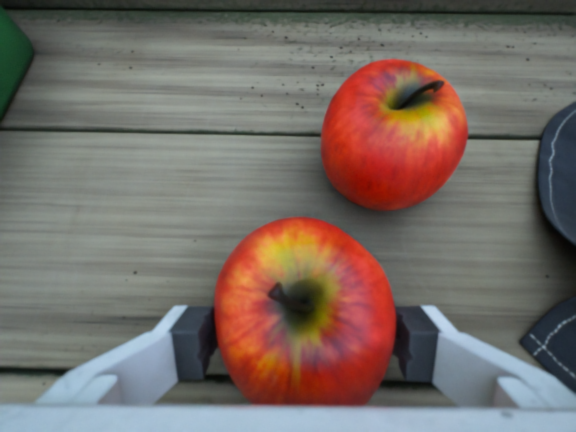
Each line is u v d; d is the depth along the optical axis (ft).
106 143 0.541
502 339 0.397
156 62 0.631
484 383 0.215
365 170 0.339
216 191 0.497
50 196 0.495
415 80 0.340
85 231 0.468
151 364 0.240
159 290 0.428
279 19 0.689
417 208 0.480
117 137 0.547
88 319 0.412
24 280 0.436
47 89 0.600
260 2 0.676
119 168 0.518
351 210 0.480
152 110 0.574
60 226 0.472
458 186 0.497
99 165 0.521
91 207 0.486
